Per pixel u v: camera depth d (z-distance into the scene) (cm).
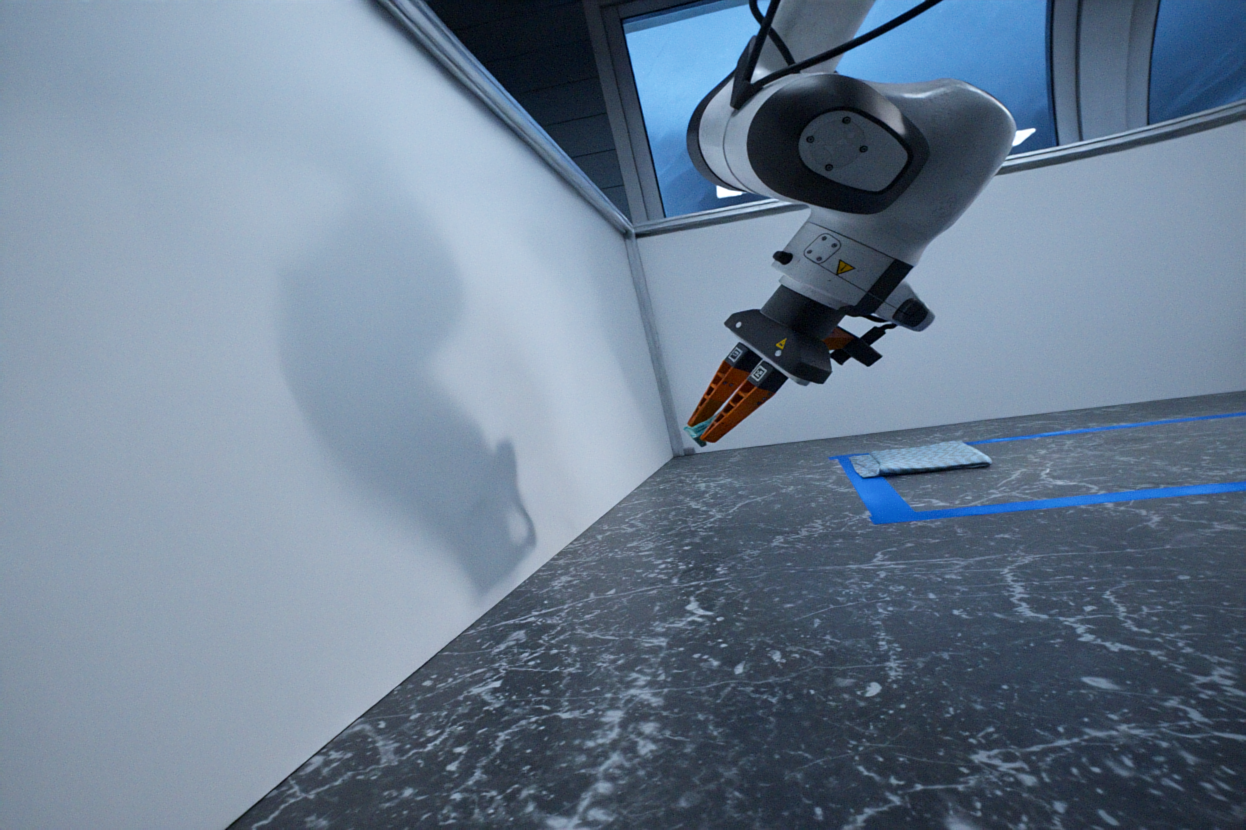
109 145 27.5
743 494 83.8
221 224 31.9
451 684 36.6
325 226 39.8
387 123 49.9
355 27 48.7
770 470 101.7
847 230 50.0
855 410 135.7
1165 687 27.2
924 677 30.2
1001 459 84.7
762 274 135.6
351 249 41.9
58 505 22.5
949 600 39.2
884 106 44.1
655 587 49.3
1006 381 130.6
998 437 105.1
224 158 33.1
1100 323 126.8
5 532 21.1
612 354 105.2
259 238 34.2
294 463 33.2
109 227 26.4
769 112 44.0
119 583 23.8
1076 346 127.9
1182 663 28.9
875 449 110.1
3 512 21.1
